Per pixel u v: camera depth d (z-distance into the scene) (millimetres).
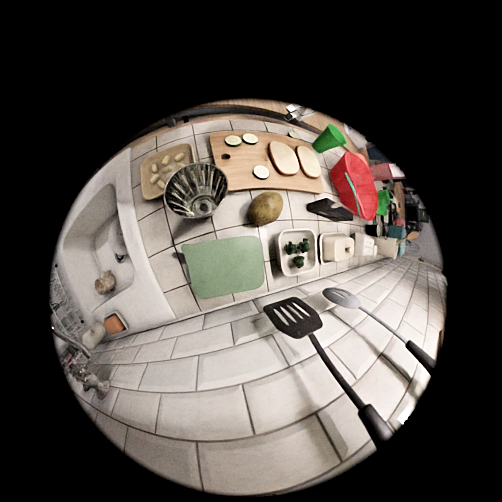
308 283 345
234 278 230
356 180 176
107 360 159
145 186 117
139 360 176
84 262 160
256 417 86
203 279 216
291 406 88
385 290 195
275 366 144
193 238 227
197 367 165
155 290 250
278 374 133
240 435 68
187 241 226
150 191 133
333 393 84
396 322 108
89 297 196
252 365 153
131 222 152
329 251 281
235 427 76
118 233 240
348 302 156
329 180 198
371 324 139
